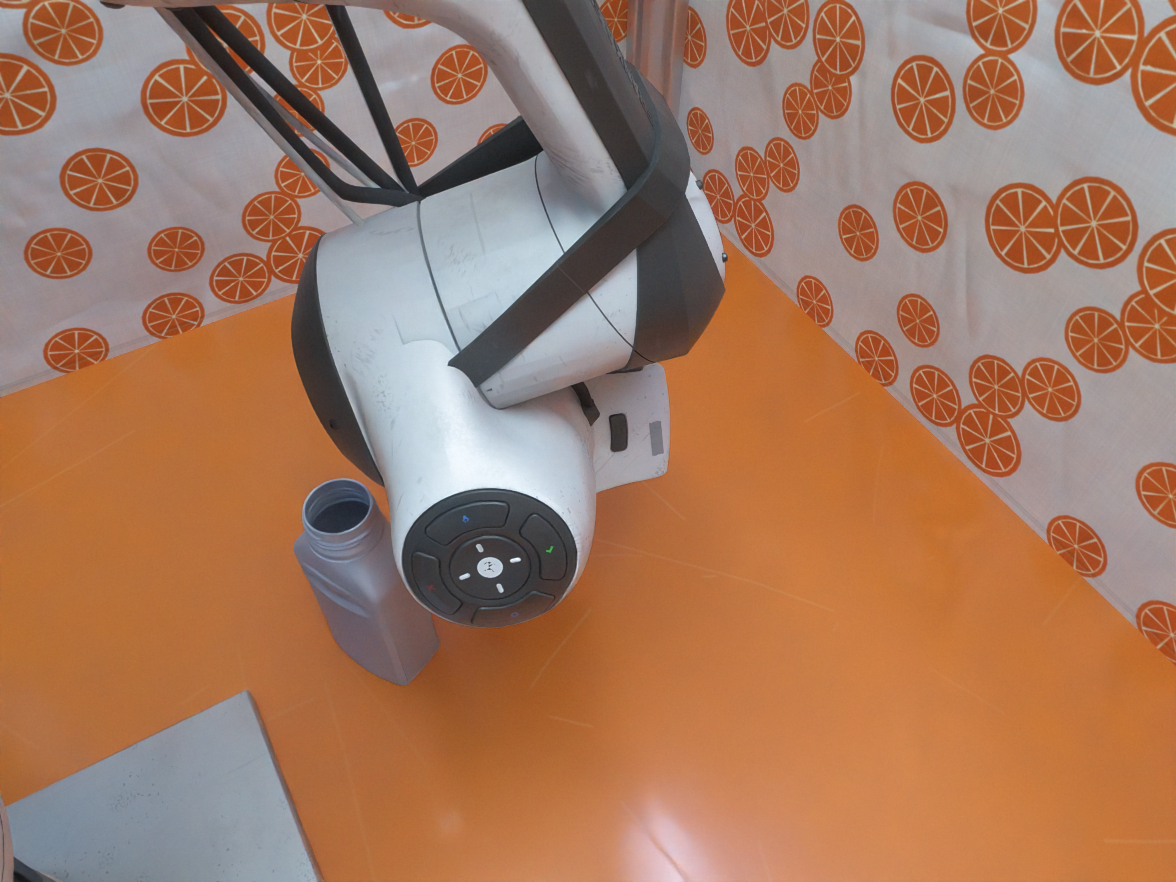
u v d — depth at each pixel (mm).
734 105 817
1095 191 544
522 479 355
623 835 562
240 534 694
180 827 546
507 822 566
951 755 594
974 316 667
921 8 600
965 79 592
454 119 819
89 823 547
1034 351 632
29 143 653
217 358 807
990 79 576
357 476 729
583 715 609
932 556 687
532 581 367
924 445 752
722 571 677
